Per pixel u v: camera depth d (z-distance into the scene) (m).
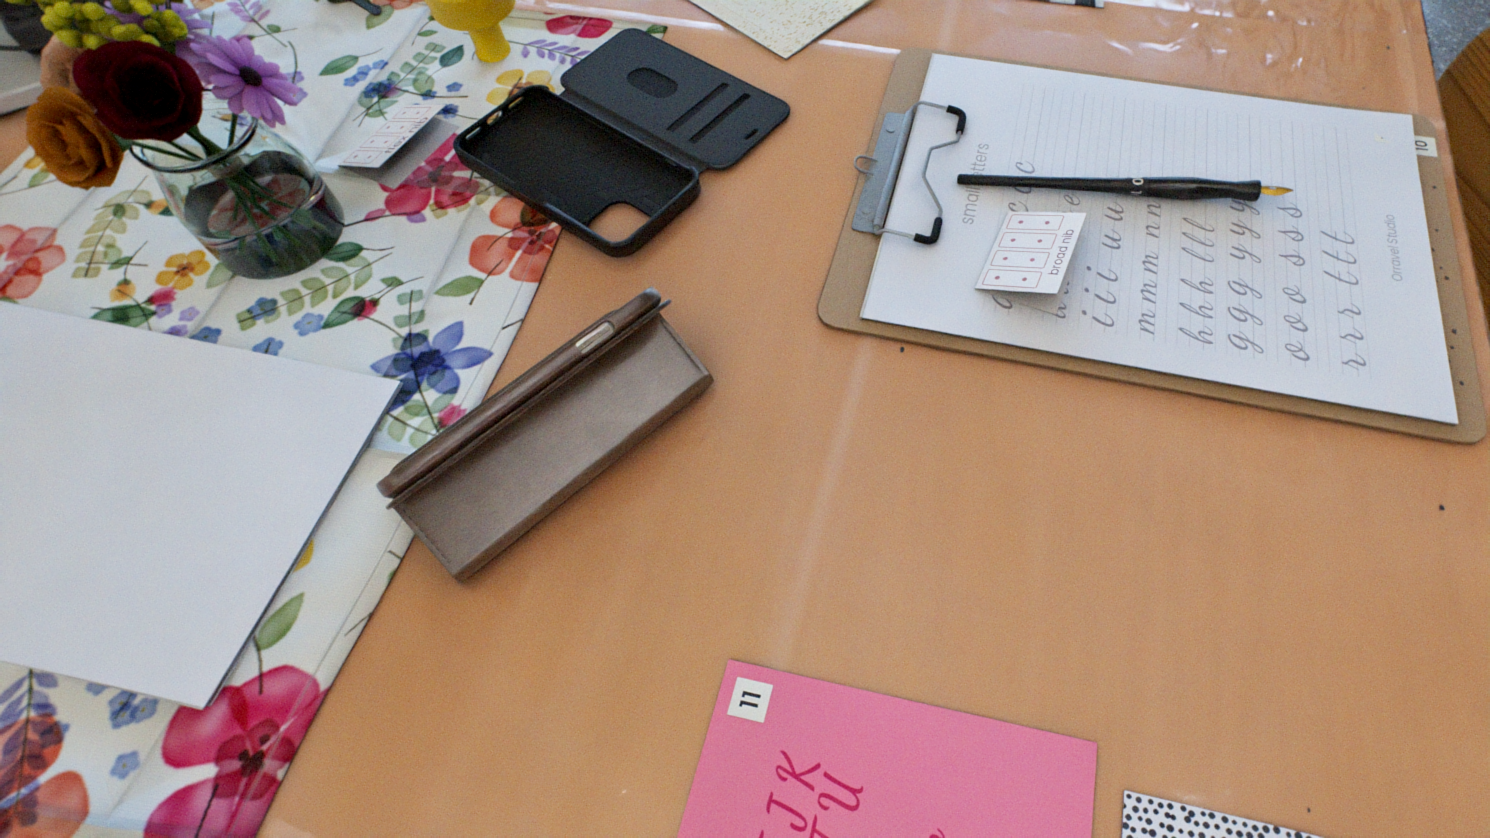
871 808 0.340
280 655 0.375
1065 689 0.364
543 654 0.376
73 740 0.360
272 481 0.414
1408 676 0.365
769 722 0.358
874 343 0.459
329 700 0.367
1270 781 0.345
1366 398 0.430
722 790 0.345
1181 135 0.530
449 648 0.378
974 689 0.365
